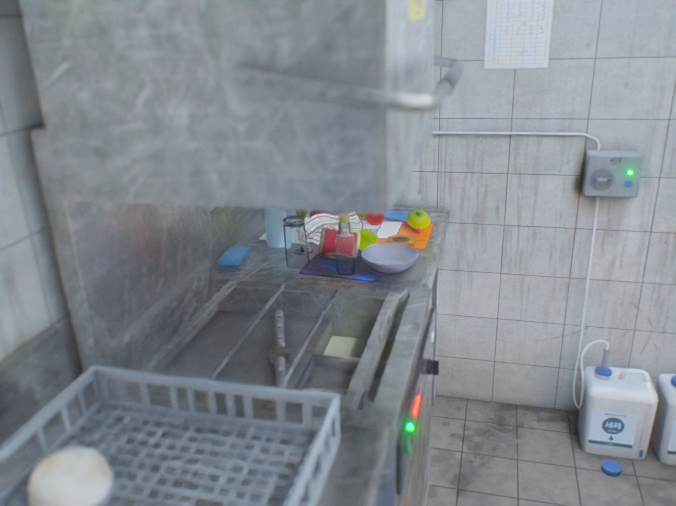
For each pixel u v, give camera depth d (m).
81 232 1.238
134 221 1.418
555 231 2.292
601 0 1.978
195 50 0.990
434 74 2.194
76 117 1.093
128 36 1.011
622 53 2.019
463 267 2.438
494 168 2.263
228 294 1.858
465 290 2.473
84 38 1.032
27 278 1.207
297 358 1.412
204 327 1.785
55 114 1.101
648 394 2.174
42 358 1.229
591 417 2.247
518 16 2.055
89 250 1.267
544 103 2.137
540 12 2.034
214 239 1.953
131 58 1.024
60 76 1.070
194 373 1.560
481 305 2.479
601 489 2.140
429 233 2.133
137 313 1.454
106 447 1.144
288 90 0.942
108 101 1.064
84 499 0.979
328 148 0.995
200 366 1.590
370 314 1.759
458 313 2.518
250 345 1.679
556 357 2.480
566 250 2.308
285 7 0.929
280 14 0.935
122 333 1.389
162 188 1.102
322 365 1.618
